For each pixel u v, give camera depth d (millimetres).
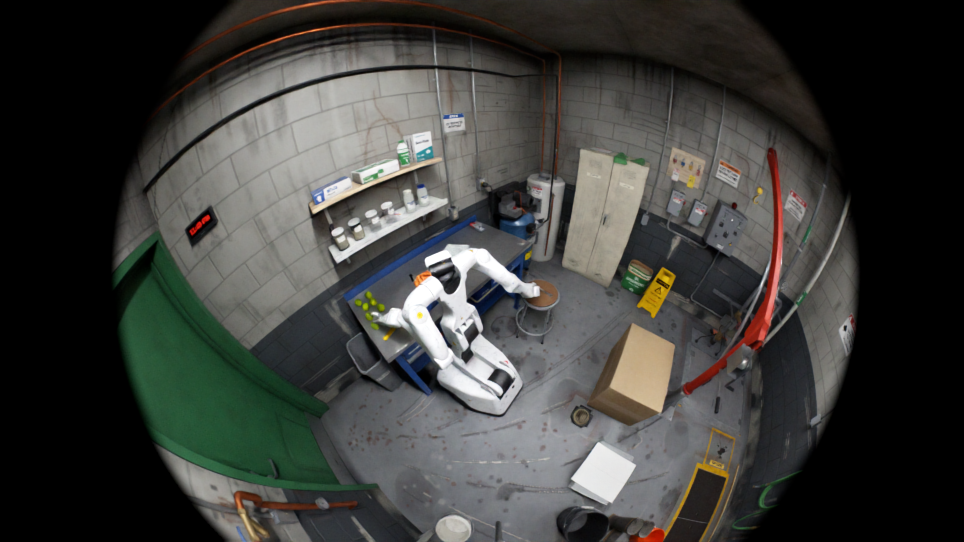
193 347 323
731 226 1180
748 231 1096
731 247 1257
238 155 475
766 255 948
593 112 1831
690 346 1750
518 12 730
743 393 987
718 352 1514
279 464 476
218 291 583
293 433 855
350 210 1227
